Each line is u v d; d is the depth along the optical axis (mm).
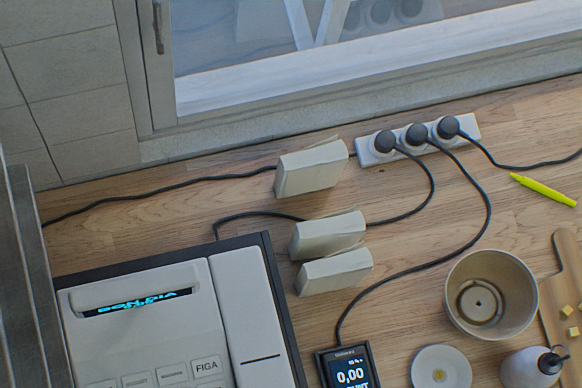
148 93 1734
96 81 1510
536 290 1798
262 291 1709
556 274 1897
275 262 1805
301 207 1935
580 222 1932
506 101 1981
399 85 1965
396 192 1942
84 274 1799
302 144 1961
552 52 1980
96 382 1688
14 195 1585
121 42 1496
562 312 1872
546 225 1930
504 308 1883
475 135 1943
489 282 1897
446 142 1922
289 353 1772
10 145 1682
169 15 1462
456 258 1917
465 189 1944
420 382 1855
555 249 1912
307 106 1955
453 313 1874
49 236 1921
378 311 1895
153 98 1753
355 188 1943
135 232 1924
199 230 1925
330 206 1936
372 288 1898
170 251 1809
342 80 1887
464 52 1899
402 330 1888
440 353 1866
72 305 1562
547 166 1954
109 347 1688
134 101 1730
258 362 1684
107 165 1895
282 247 1919
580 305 1874
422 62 1895
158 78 1674
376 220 1931
